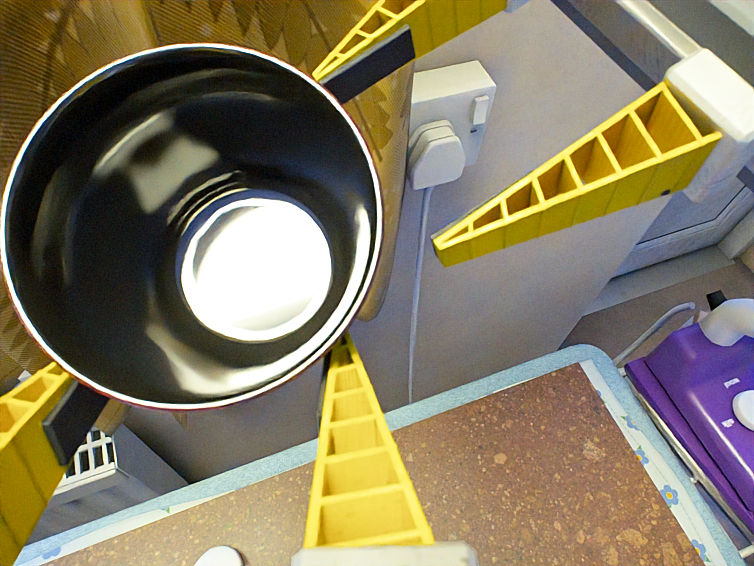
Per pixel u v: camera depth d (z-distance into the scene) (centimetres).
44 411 11.5
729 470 48.0
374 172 12.0
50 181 12.7
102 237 14.5
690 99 12.9
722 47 13.5
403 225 59.4
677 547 45.8
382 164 34.6
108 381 11.5
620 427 51.3
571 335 157.5
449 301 80.1
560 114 54.0
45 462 11.5
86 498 62.3
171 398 11.5
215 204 18.0
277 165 16.8
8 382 48.2
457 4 16.8
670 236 160.4
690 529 46.9
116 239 15.0
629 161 14.4
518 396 52.0
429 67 42.9
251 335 17.5
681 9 14.0
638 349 156.5
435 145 41.9
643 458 49.9
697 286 169.8
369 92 30.2
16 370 48.1
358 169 12.6
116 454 60.1
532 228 14.3
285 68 12.4
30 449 11.0
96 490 61.2
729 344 49.1
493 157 55.6
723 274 172.9
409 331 83.5
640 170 13.0
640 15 14.7
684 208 149.4
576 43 46.9
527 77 48.0
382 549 7.7
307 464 47.4
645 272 170.8
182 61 12.7
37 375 12.4
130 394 11.4
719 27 13.2
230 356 16.5
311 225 18.0
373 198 12.1
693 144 12.9
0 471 10.2
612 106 56.2
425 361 97.0
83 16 22.2
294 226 18.0
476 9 17.4
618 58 17.3
